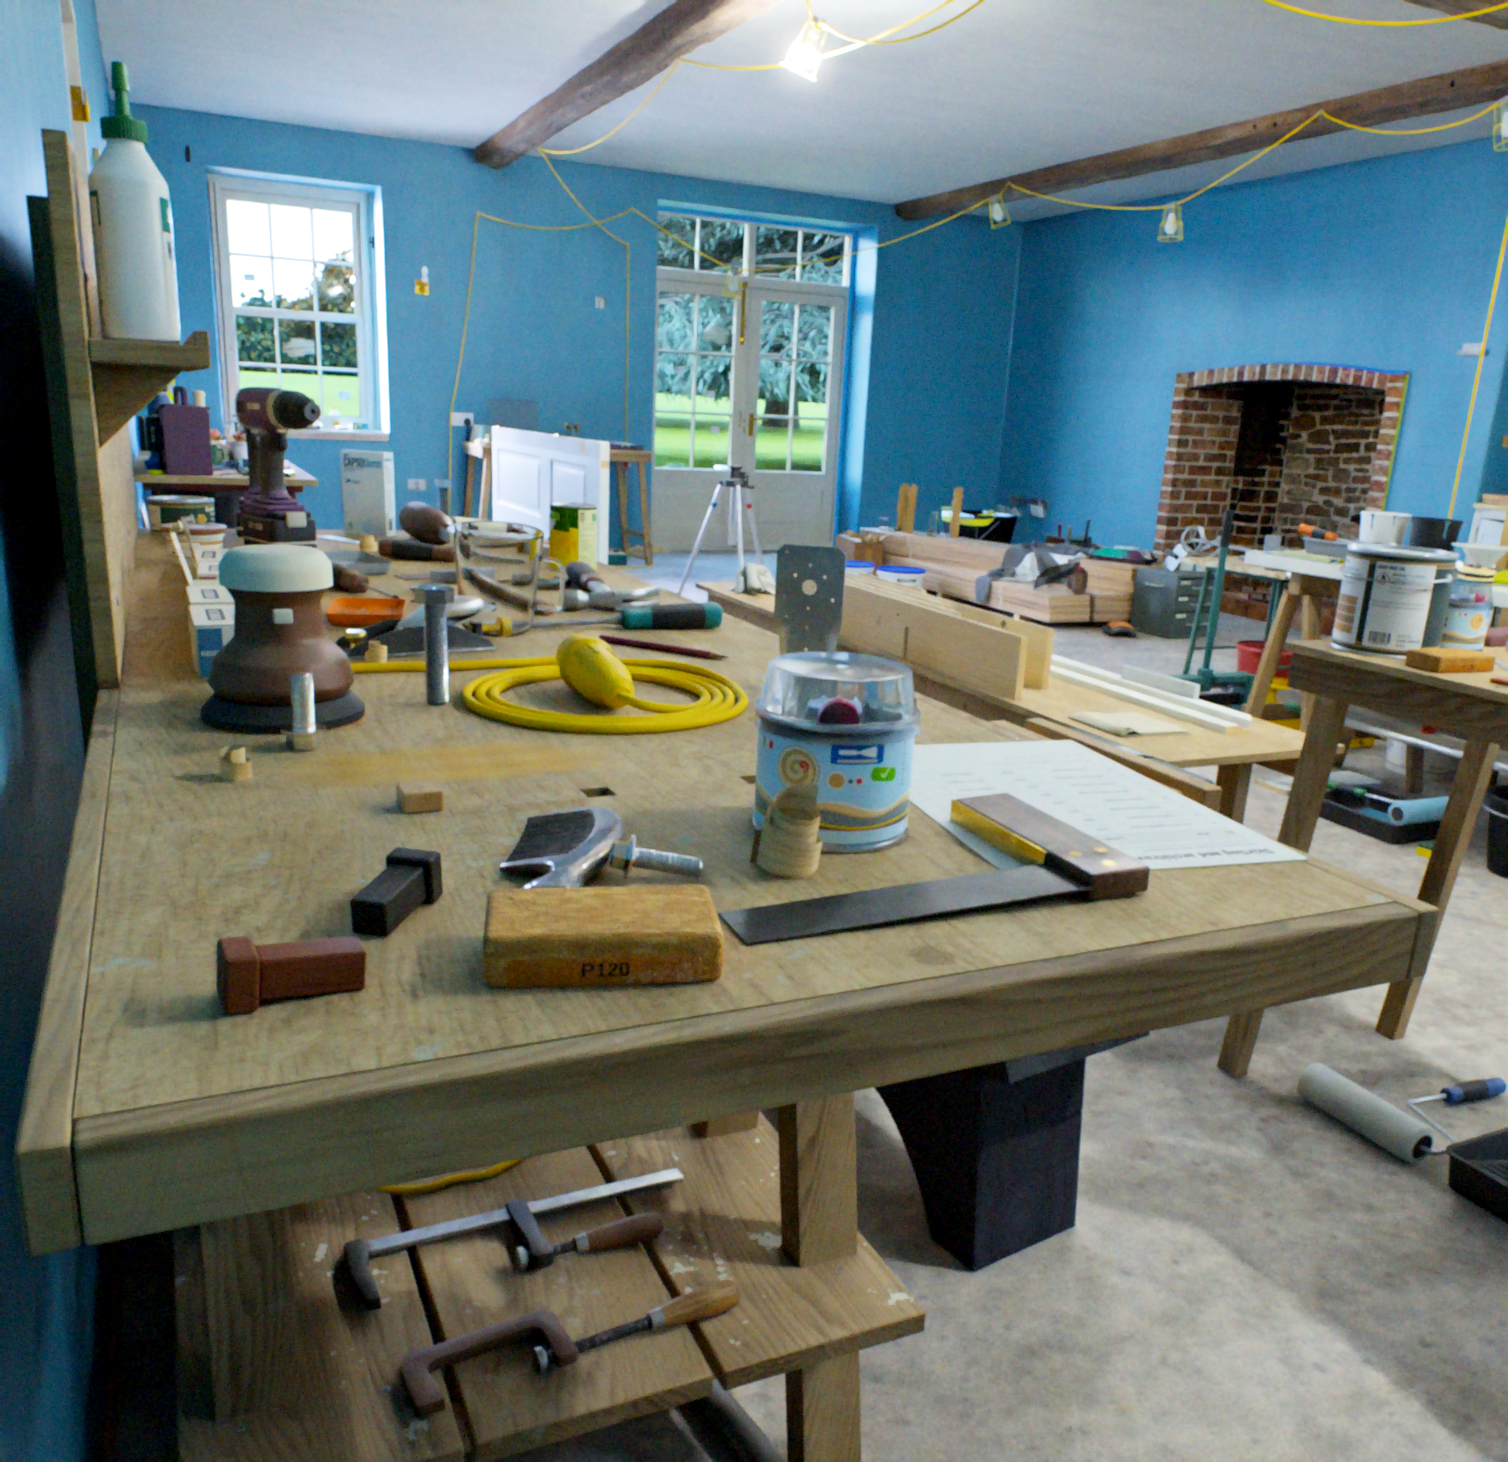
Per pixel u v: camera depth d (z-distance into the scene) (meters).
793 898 0.699
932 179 8.649
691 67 6.110
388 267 8.389
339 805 0.815
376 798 0.833
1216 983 0.670
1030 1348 1.586
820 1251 1.329
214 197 7.910
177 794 0.820
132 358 1.027
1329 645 2.033
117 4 5.567
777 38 5.559
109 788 0.831
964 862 0.770
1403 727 3.838
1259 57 5.467
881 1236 1.788
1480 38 5.057
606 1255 1.325
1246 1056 2.272
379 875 0.644
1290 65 5.560
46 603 1.374
